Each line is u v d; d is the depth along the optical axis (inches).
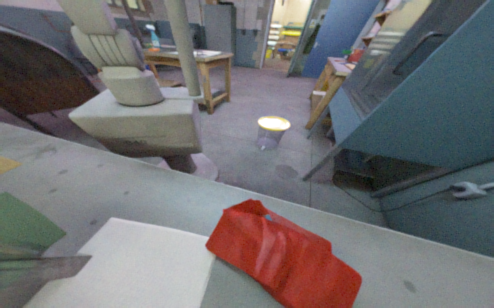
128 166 11.59
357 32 143.63
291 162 58.76
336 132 38.41
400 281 6.97
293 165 57.45
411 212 36.20
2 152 11.95
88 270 6.57
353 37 147.26
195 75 20.39
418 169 38.68
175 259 7.07
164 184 10.47
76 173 10.76
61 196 9.29
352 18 137.47
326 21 144.38
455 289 6.86
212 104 83.56
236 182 49.21
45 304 5.71
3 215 8.15
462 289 6.88
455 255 8.00
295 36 364.75
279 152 63.35
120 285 6.26
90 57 14.32
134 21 15.73
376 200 46.96
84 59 116.23
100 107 18.62
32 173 10.52
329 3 147.63
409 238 8.56
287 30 359.98
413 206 36.30
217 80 150.61
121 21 143.49
